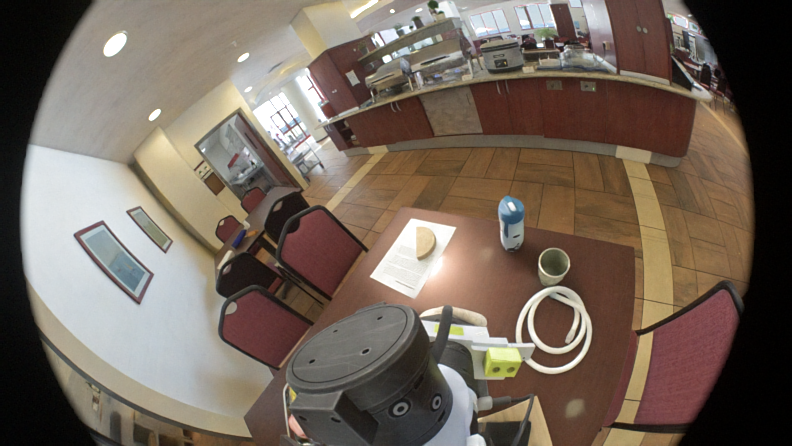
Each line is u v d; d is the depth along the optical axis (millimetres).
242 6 963
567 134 1455
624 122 901
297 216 1007
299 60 4632
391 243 829
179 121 2032
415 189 2329
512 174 1787
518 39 5106
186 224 2455
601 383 191
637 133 840
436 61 1659
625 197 955
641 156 931
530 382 302
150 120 1289
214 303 1575
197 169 2480
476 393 106
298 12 1824
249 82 3531
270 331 860
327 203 3114
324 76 2581
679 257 400
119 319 343
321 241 1067
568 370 268
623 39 399
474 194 1853
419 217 859
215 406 525
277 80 4689
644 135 782
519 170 1775
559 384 258
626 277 297
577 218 1153
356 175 3333
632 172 998
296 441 365
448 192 2041
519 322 407
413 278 669
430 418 54
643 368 294
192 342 822
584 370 242
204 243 2734
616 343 225
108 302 319
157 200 1941
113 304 352
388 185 2652
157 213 1697
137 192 1369
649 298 494
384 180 2791
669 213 581
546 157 1702
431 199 2086
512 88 1501
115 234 645
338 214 2724
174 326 773
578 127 1319
